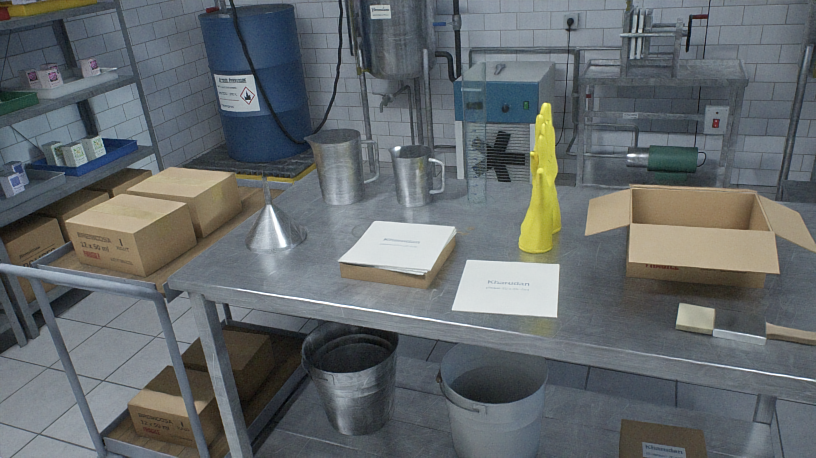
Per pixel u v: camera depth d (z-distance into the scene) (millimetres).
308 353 1847
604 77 3173
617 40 3617
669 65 3416
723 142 3462
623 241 1436
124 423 2039
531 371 1750
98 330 2855
